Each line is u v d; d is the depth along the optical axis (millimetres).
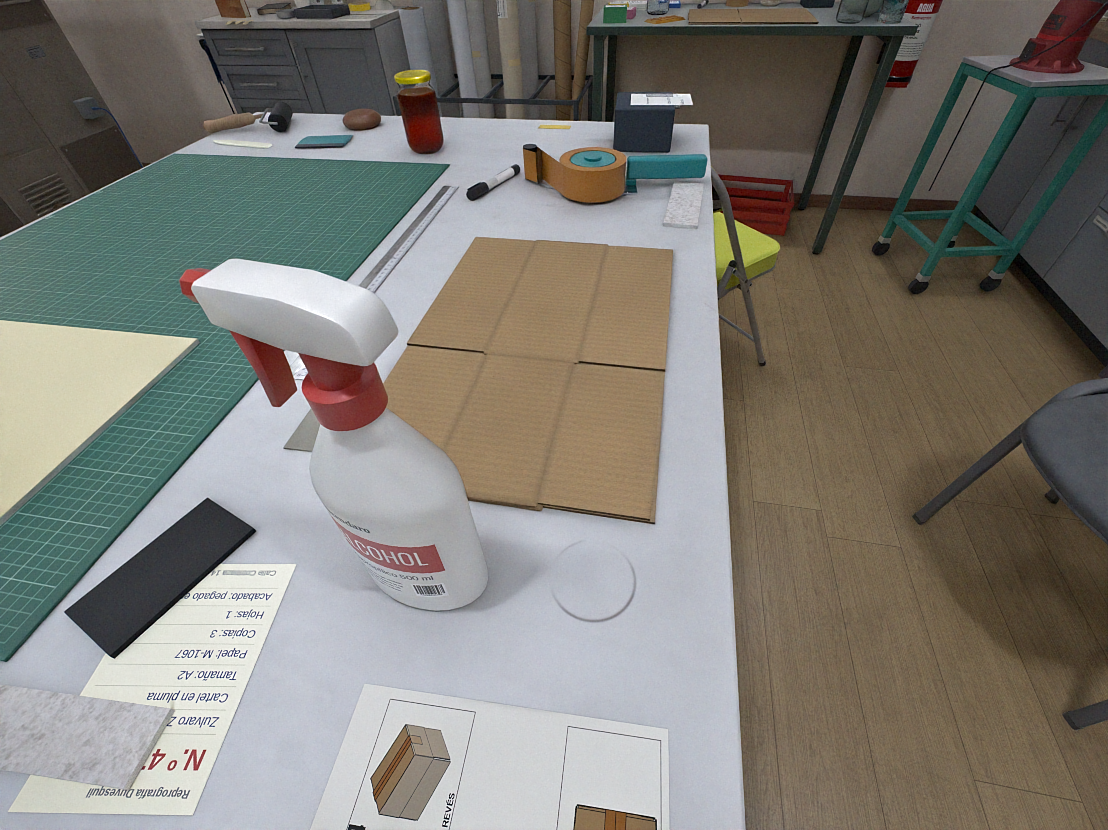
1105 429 992
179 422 477
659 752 284
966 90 2330
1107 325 1751
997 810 956
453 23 2183
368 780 279
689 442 446
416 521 262
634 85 2566
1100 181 1848
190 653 330
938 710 1075
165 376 526
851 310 2108
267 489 423
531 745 288
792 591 1267
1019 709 1072
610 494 400
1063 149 2038
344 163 955
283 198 846
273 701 309
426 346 546
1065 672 1119
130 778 279
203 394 504
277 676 319
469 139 1042
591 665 318
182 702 309
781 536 1376
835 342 1961
